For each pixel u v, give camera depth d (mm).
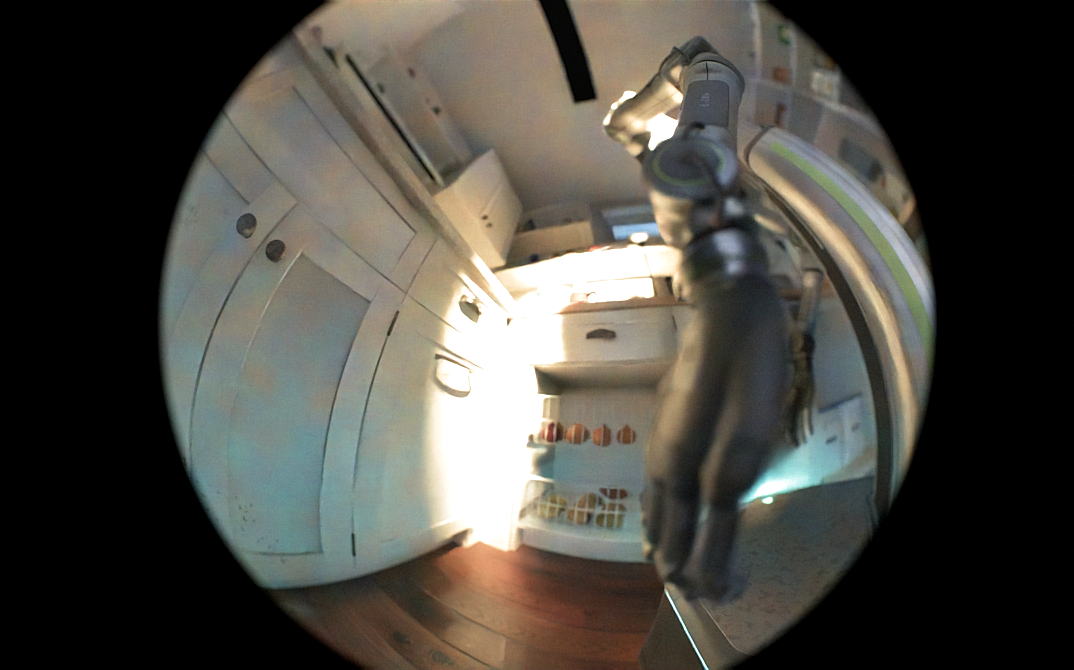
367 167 222
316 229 164
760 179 205
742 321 63
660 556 51
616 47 507
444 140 825
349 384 221
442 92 812
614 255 1076
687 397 80
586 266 1188
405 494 266
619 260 1105
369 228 263
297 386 142
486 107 984
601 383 893
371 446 232
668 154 91
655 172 100
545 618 142
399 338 329
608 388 944
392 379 304
